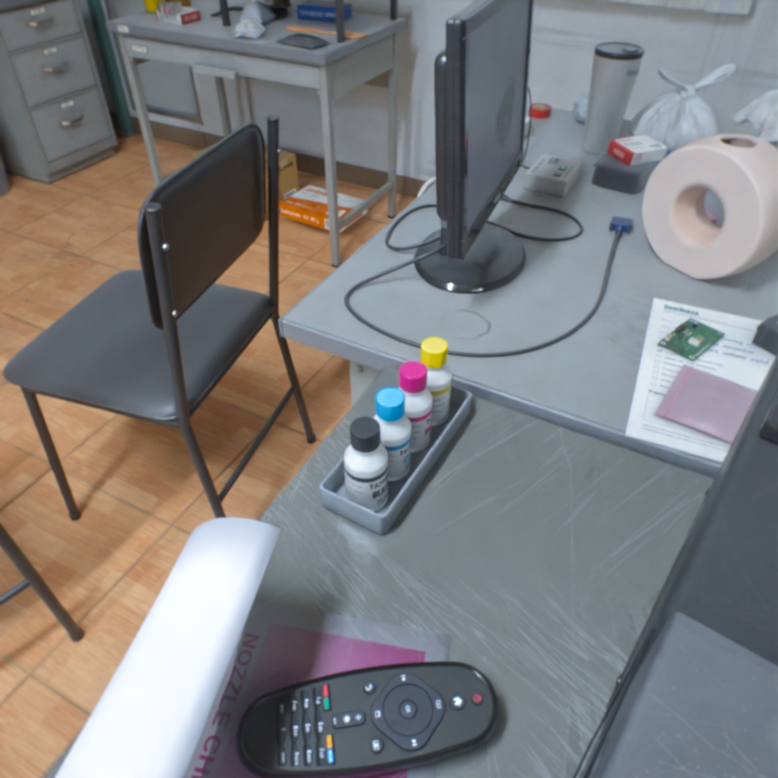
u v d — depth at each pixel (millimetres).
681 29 2046
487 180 857
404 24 2258
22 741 1159
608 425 719
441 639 527
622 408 740
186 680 381
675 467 672
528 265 982
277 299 1422
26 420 1785
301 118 2918
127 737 356
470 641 527
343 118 2816
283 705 465
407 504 633
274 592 560
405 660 514
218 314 1351
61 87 2831
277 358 1999
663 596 387
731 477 396
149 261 950
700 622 321
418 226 1077
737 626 320
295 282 2334
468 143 739
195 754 460
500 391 763
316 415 1805
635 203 1146
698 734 251
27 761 1134
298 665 511
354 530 610
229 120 2845
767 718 256
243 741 447
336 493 638
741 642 313
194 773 451
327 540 601
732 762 244
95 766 346
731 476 397
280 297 2259
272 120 1146
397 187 2884
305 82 2009
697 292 926
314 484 652
